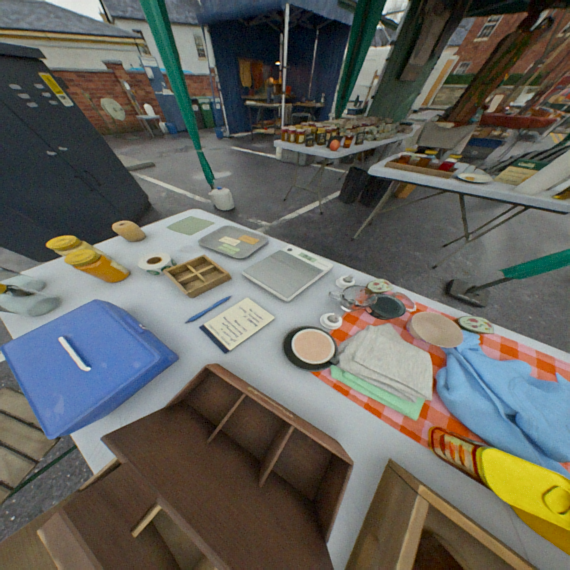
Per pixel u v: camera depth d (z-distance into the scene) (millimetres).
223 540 127
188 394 291
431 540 193
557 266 868
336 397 297
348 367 311
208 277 467
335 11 3037
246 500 169
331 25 3630
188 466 171
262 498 182
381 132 1692
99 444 256
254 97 4171
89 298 425
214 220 669
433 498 190
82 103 4209
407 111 4002
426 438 262
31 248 1195
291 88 4809
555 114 2938
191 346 351
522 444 238
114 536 98
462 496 227
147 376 275
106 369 254
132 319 359
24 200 961
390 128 1696
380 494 222
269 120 5358
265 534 148
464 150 3697
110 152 1590
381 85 2596
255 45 3896
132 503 119
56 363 258
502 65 1997
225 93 4091
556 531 185
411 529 177
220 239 581
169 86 5057
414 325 376
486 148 3520
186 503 138
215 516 140
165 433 196
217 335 358
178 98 1258
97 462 244
